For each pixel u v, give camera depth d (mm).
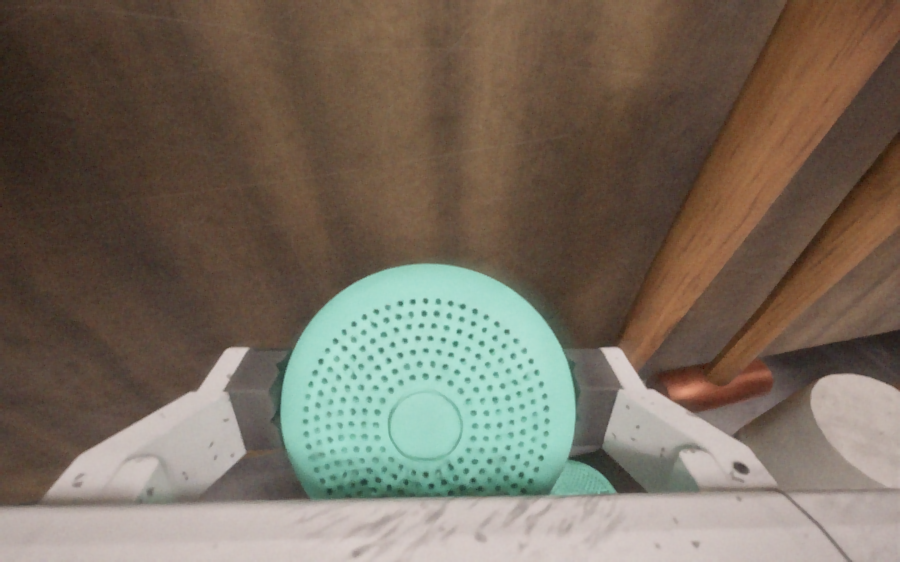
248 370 93
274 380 91
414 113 159
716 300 312
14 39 119
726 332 355
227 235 181
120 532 53
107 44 124
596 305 282
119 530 53
